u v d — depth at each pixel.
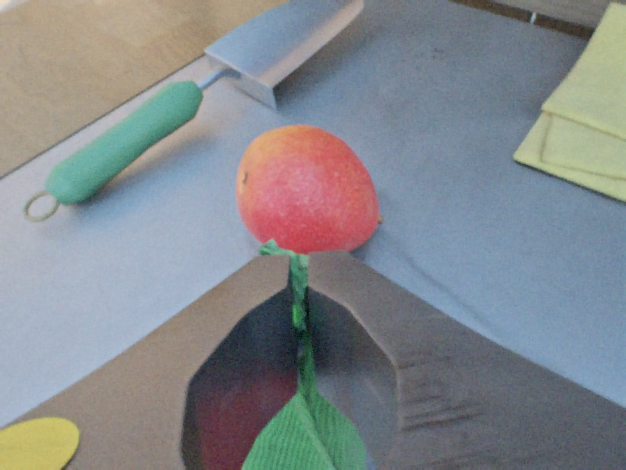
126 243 0.276
